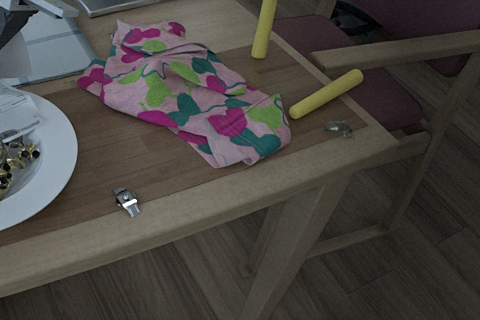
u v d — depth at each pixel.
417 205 1.374
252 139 0.569
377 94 1.067
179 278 1.264
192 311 1.191
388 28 1.122
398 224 1.312
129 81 0.639
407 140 1.031
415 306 1.132
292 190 0.541
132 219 0.512
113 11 0.827
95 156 0.581
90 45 0.751
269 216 1.105
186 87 0.642
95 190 0.543
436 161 1.502
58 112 0.587
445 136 1.587
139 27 0.746
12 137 0.570
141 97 0.614
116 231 0.502
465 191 1.396
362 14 1.845
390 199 1.401
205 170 0.556
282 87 0.661
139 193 0.536
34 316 1.204
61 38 0.762
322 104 0.619
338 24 2.141
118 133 0.608
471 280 1.164
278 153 0.569
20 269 0.473
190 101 0.630
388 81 1.105
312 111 0.622
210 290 1.231
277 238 0.768
